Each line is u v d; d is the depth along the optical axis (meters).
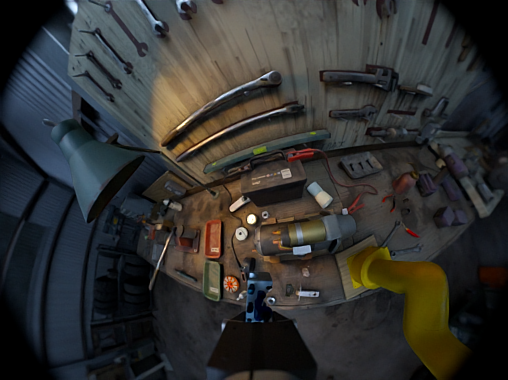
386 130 0.216
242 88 0.187
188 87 0.174
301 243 0.203
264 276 0.163
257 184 0.352
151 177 0.690
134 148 0.144
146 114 0.196
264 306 0.109
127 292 0.835
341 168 0.415
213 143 0.379
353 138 0.320
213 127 0.316
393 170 0.266
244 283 0.357
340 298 0.197
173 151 0.377
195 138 0.344
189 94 0.194
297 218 0.340
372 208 0.280
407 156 0.221
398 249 0.154
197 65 0.125
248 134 0.356
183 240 0.481
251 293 0.117
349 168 0.383
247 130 0.341
